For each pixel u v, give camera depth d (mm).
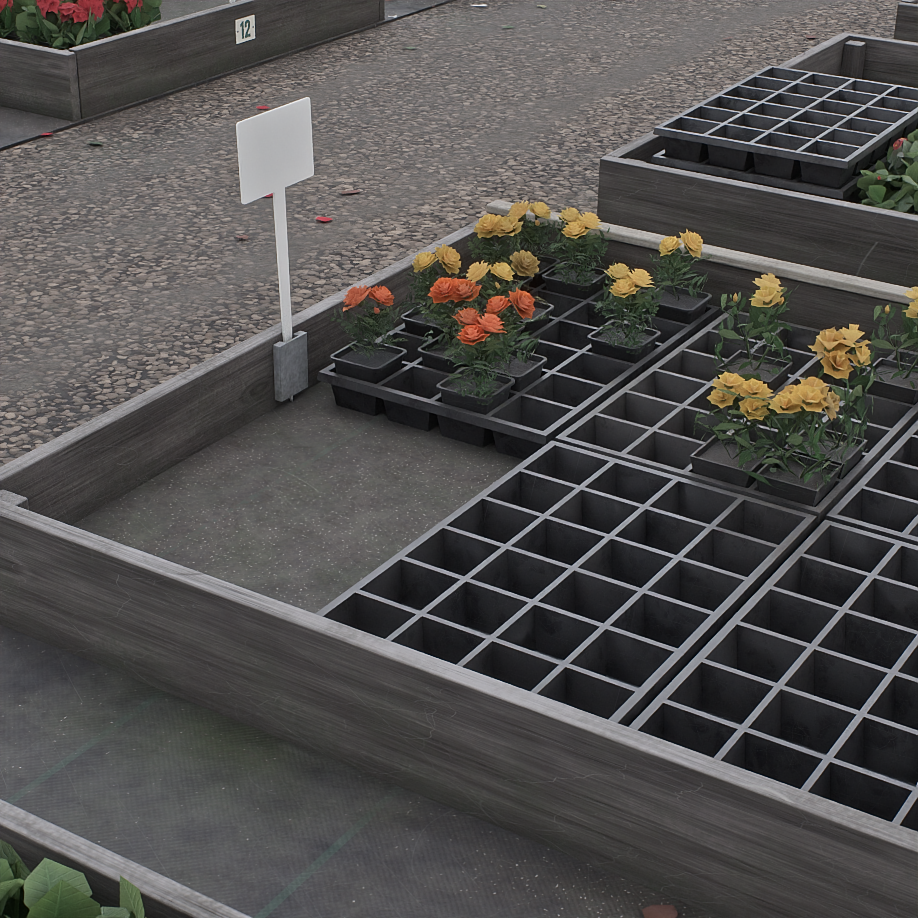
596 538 1995
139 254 3053
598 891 1594
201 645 1804
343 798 1708
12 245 3082
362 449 2290
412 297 2511
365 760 1737
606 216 3135
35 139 3650
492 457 2276
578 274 2671
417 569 1927
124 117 3802
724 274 2625
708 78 4178
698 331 2558
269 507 2145
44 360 2642
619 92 4052
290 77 4121
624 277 2422
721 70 4247
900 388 2320
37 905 1306
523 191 3397
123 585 1835
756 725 1681
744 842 1519
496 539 2067
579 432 2244
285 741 1789
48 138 3655
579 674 1744
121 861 1402
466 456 2277
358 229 3187
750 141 3016
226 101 3928
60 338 2718
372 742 1722
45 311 2814
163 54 3934
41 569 1898
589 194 3387
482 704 1623
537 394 2360
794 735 1726
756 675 1829
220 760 1758
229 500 2160
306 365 2416
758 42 4506
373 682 1689
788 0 4955
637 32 4581
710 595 1934
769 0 4951
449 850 1641
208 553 2043
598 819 1600
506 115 3866
